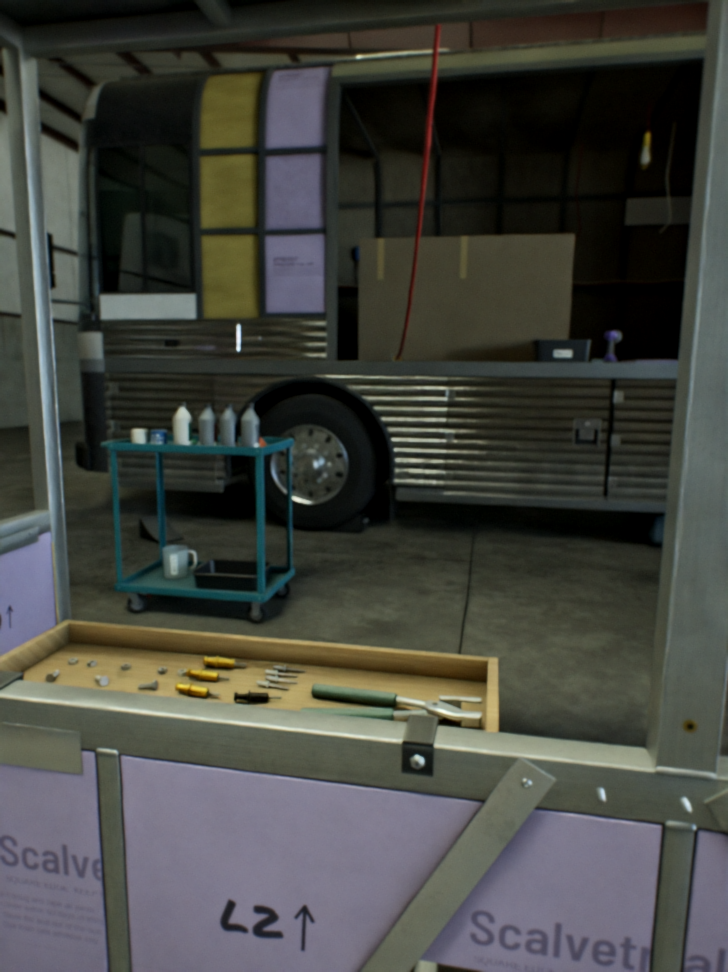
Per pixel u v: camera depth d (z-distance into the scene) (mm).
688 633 556
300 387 5651
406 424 4746
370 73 4534
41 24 1477
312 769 643
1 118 14085
